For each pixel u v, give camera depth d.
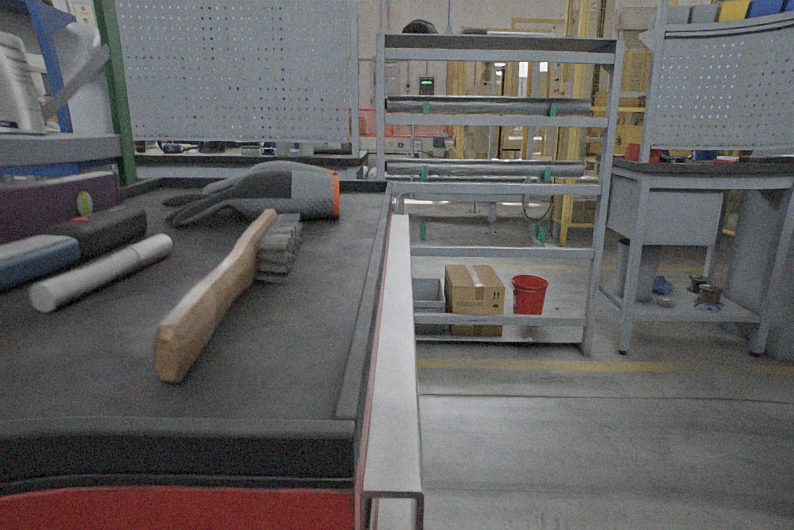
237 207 0.566
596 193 2.366
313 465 0.177
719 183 2.368
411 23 2.201
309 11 2.182
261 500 0.181
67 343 0.278
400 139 7.721
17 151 0.658
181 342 0.226
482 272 2.810
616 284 2.816
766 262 2.498
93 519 0.183
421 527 0.226
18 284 0.359
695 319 2.531
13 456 0.176
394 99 2.484
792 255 2.473
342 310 0.331
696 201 2.416
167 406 0.220
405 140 7.725
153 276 0.393
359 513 0.202
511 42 2.356
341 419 0.184
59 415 0.213
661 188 2.401
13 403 0.223
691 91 2.257
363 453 0.221
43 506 0.181
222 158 2.318
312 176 0.603
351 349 0.237
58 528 0.183
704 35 2.198
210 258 0.443
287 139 2.302
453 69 8.018
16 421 0.181
